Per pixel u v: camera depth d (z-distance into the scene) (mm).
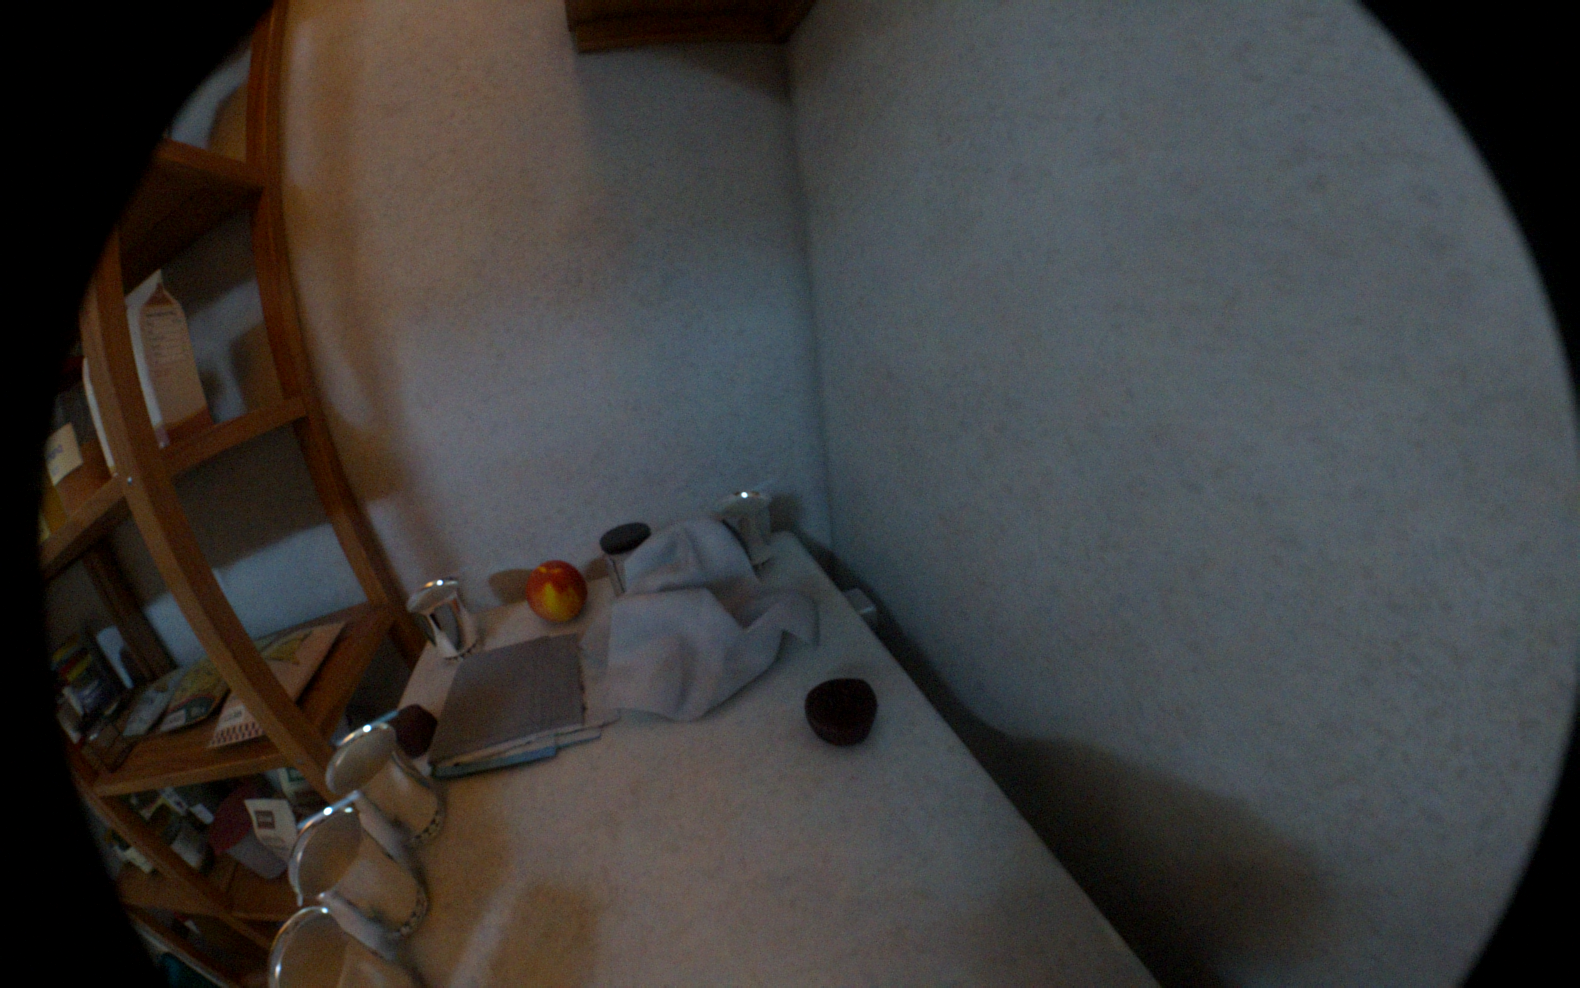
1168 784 228
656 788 313
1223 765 188
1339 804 117
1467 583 65
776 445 647
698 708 380
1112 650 264
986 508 360
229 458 322
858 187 378
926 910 223
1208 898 191
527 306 445
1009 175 222
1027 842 250
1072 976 170
